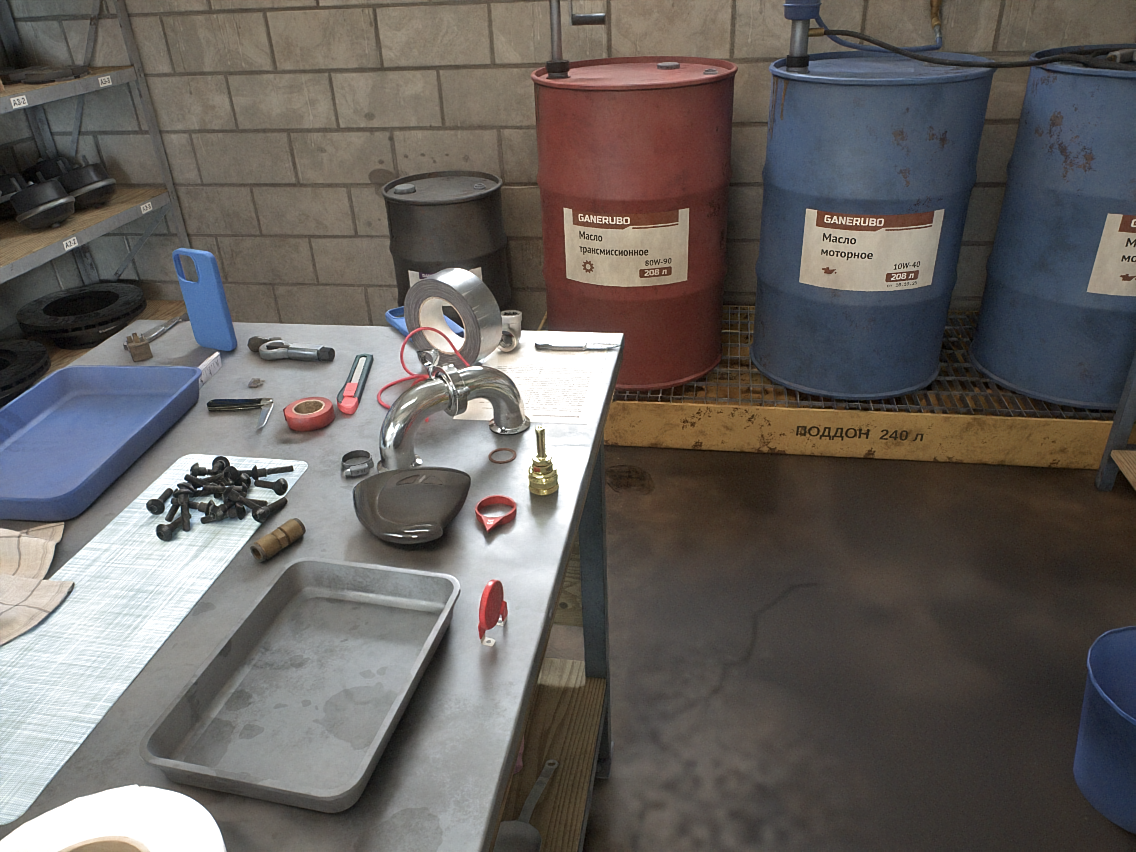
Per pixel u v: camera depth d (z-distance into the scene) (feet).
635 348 8.395
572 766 4.501
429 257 8.912
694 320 8.434
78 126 10.664
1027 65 7.042
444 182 9.474
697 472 8.219
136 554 2.770
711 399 8.424
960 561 6.911
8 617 2.462
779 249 8.078
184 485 2.952
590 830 4.973
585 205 7.827
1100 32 8.475
